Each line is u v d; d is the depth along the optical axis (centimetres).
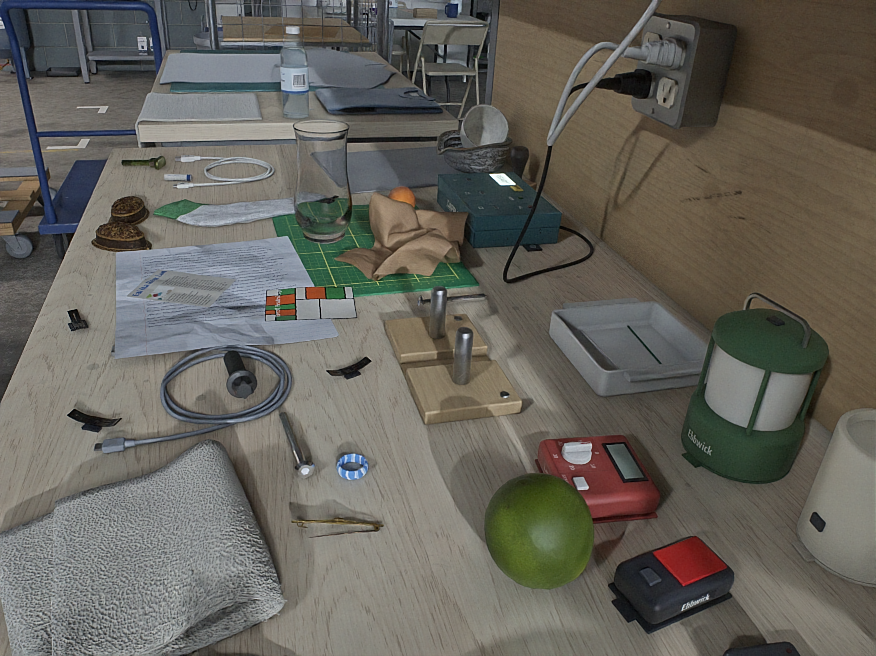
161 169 120.4
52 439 57.5
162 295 80.1
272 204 105.0
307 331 75.0
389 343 73.8
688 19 71.5
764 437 55.7
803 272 65.3
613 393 67.0
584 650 43.1
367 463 56.1
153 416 61.0
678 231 83.7
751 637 44.4
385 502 53.4
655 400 67.2
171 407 62.2
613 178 97.1
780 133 66.5
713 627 45.0
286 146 136.6
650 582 44.6
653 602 43.7
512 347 74.5
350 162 128.6
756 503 55.4
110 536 45.9
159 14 596.0
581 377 70.1
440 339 72.3
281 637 42.7
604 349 74.3
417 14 499.3
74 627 39.6
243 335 73.1
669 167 84.3
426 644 42.9
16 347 235.6
